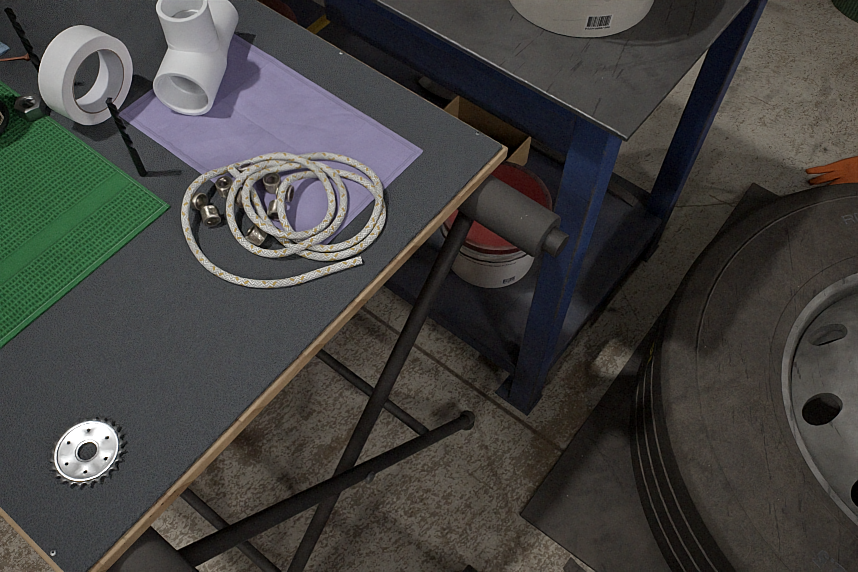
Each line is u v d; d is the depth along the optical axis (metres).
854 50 2.247
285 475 1.594
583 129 0.959
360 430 1.172
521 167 1.596
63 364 0.813
